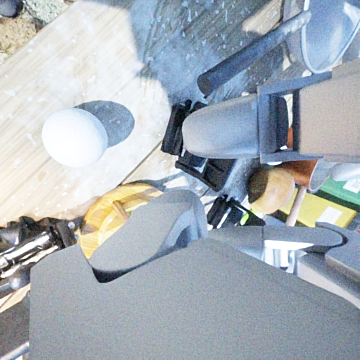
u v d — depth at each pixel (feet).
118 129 0.609
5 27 2.040
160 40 0.565
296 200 1.323
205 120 0.249
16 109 0.447
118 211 0.637
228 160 0.564
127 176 0.720
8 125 0.451
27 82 0.438
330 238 0.245
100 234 0.679
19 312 0.428
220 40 0.682
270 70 0.910
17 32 2.105
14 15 2.043
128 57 0.536
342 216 7.844
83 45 0.467
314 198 8.700
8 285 0.459
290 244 0.248
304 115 0.190
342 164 0.717
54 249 0.518
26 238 0.535
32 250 0.581
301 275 0.233
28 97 0.450
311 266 0.220
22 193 0.530
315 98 0.177
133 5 0.490
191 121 0.263
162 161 0.770
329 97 0.166
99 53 0.493
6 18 2.024
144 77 0.585
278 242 0.253
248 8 0.692
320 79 0.195
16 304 0.437
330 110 0.167
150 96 0.622
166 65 0.608
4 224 0.538
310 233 0.261
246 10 0.691
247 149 0.236
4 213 0.526
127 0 0.479
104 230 0.668
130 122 0.621
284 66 0.958
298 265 0.235
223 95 0.806
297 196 1.326
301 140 0.198
